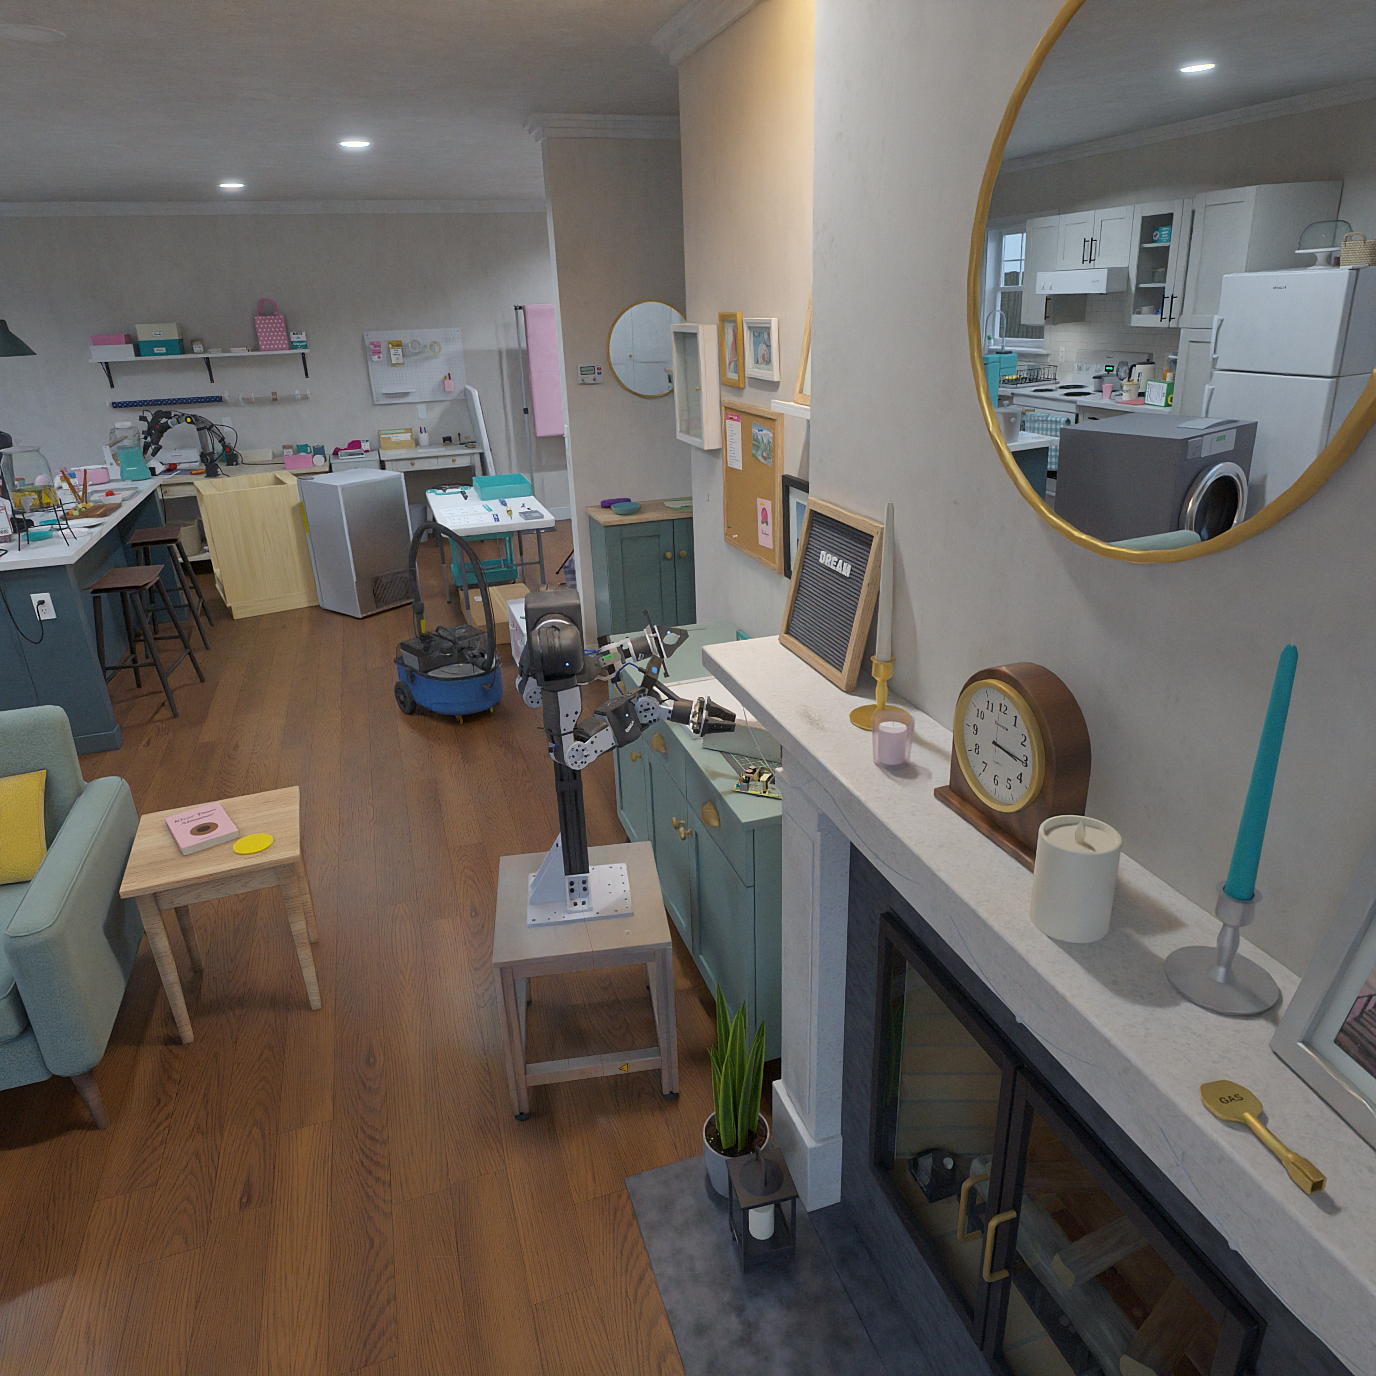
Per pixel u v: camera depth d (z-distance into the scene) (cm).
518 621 491.1
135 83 338.9
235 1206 212.0
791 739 140.1
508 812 372.0
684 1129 227.5
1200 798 95.8
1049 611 113.7
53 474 732.7
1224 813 93.2
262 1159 223.5
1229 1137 71.3
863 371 147.2
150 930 244.6
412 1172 218.7
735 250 279.9
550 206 440.4
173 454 741.2
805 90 225.6
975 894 100.8
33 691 419.2
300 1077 247.0
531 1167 218.9
